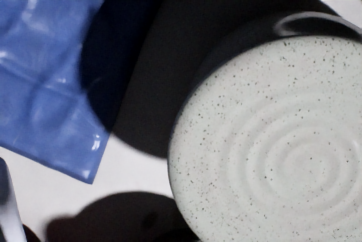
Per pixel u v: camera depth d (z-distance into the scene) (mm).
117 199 527
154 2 473
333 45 401
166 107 505
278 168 424
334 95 409
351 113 412
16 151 507
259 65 404
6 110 500
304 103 411
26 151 506
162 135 511
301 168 423
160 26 487
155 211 530
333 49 401
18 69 490
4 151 517
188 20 486
